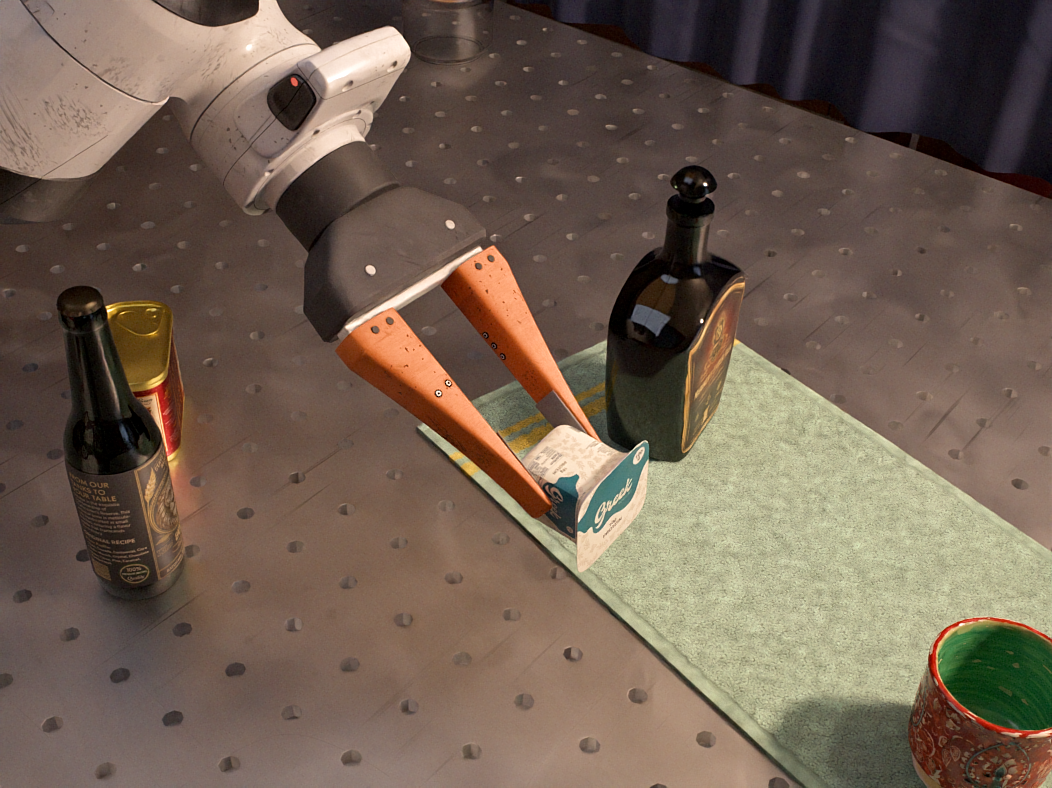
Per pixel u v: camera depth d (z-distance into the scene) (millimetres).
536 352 726
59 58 603
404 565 917
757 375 1086
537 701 830
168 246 1215
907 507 970
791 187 1330
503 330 725
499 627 876
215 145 691
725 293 937
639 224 1268
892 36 1357
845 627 879
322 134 690
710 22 1513
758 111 1455
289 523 945
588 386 1068
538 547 934
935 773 763
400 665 849
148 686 831
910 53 1370
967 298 1188
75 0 592
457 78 1496
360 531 941
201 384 1063
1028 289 1202
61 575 900
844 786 784
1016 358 1121
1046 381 1097
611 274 1201
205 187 1298
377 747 801
